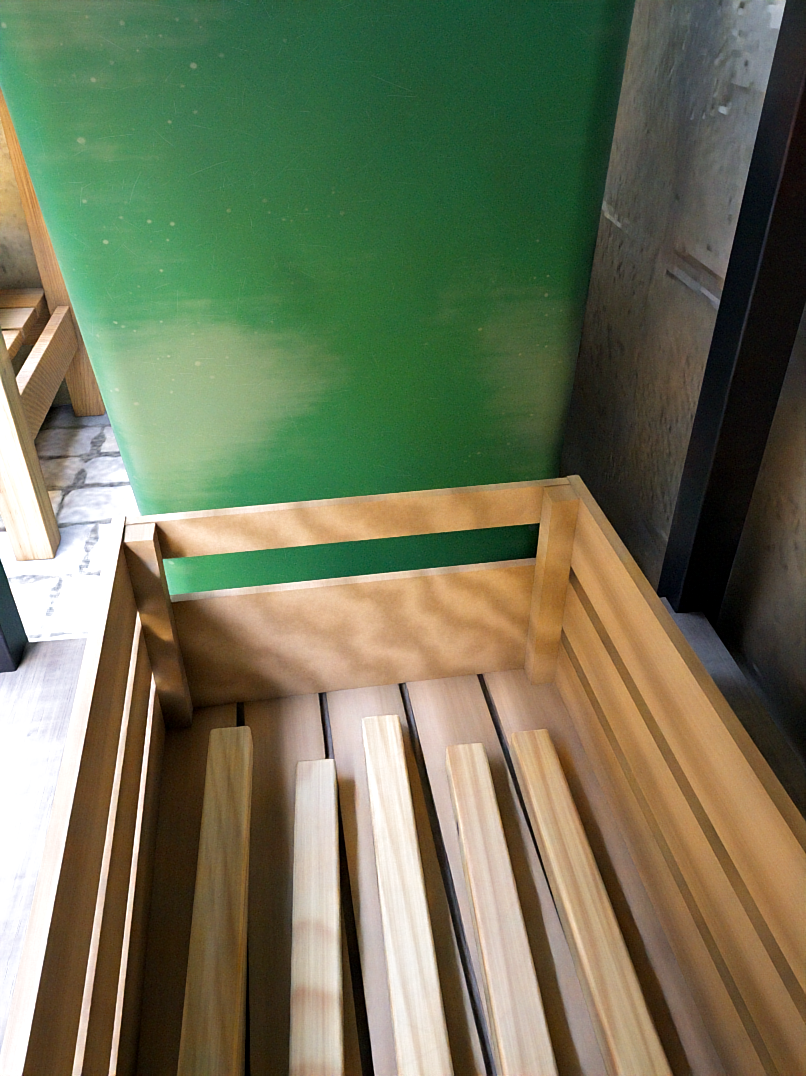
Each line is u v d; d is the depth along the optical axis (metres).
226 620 0.575
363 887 0.498
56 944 0.312
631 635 0.478
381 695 0.625
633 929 0.476
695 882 0.428
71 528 1.216
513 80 0.566
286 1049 0.426
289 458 0.720
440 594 0.592
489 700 0.628
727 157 0.692
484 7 0.538
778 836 0.346
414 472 0.746
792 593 0.645
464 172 0.597
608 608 0.510
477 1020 0.442
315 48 0.539
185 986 0.452
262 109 0.556
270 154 0.573
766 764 0.364
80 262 0.601
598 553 0.517
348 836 0.527
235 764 0.518
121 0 0.510
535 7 0.542
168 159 0.566
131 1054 0.410
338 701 0.620
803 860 0.330
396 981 0.431
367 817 0.538
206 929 0.432
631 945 0.468
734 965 0.395
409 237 0.620
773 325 0.567
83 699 0.399
